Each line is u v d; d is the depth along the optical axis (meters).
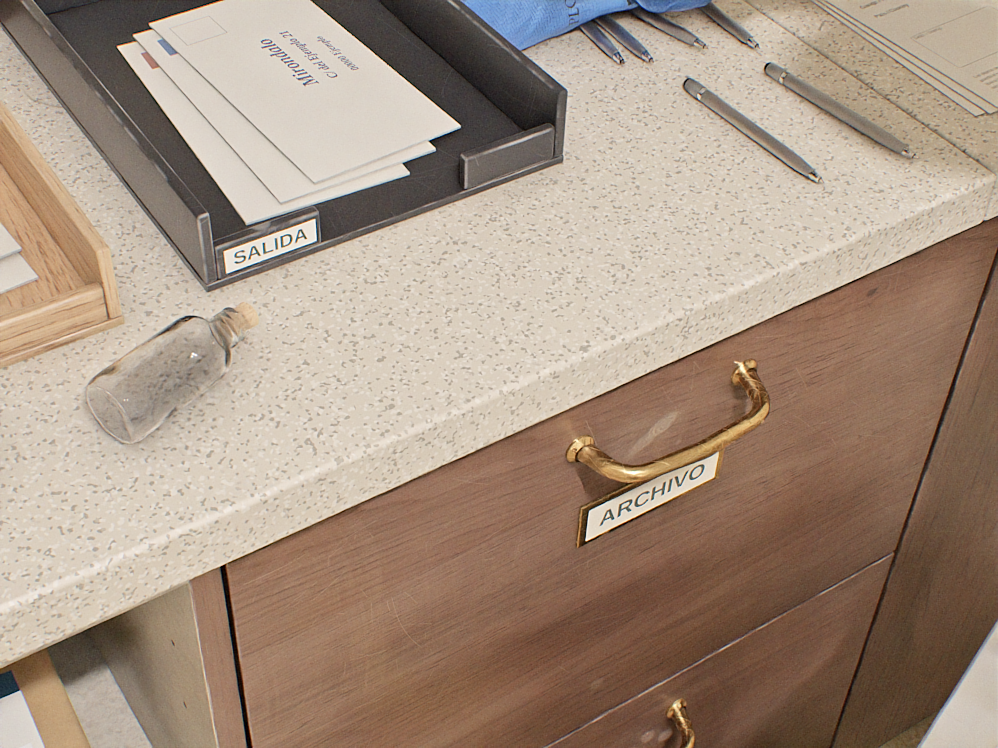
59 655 1.184
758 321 0.916
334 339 0.839
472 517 0.897
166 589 0.757
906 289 1.025
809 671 1.352
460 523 0.894
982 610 1.514
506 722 1.083
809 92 1.021
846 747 1.536
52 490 0.752
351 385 0.813
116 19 1.061
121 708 1.151
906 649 1.459
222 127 0.965
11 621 0.707
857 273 0.948
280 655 0.872
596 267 0.892
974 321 1.118
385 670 0.947
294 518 0.779
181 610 0.832
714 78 1.044
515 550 0.947
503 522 0.920
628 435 0.939
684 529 1.056
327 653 0.899
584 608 1.044
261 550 0.803
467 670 1.005
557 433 0.894
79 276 0.861
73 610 0.727
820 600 1.268
